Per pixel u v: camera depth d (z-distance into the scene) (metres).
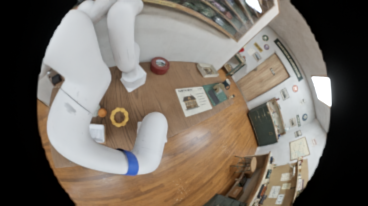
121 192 0.544
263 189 0.521
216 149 1.462
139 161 0.142
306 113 0.813
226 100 0.887
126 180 0.676
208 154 1.350
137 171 0.122
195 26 0.486
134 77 0.440
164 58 0.639
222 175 1.264
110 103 0.392
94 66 0.069
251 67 2.364
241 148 1.794
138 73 0.465
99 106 0.347
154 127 0.201
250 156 1.570
